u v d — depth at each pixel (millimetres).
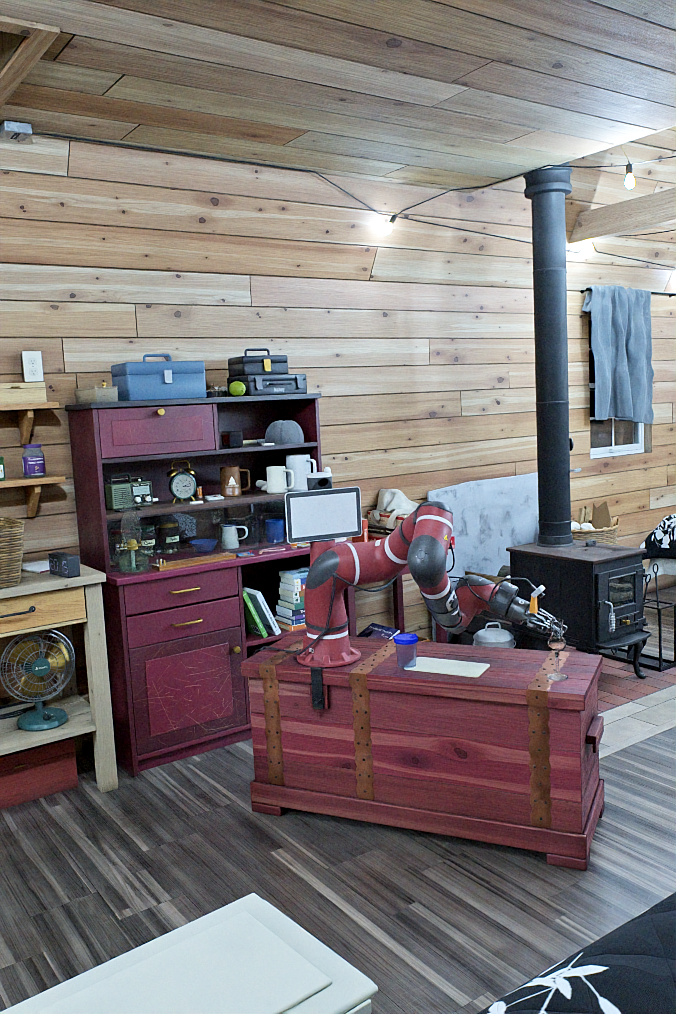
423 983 1979
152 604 3179
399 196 3992
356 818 2693
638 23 2348
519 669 2584
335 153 3429
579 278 4981
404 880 2407
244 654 3421
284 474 3651
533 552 3944
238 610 3391
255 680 2803
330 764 2724
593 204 4713
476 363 4609
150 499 3397
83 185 3199
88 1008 1128
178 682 3258
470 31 2341
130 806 2946
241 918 1310
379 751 2645
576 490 5147
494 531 4713
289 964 1196
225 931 1279
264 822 2784
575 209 4659
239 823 2786
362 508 4234
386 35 2341
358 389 4170
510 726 2457
